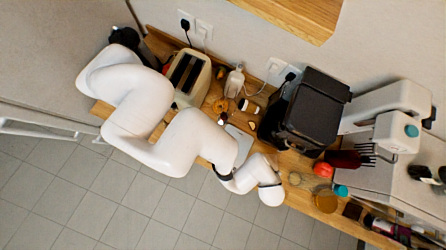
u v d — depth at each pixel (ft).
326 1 0.966
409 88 1.387
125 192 4.691
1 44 1.318
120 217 4.530
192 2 1.874
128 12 2.343
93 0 1.828
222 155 1.050
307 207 2.458
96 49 2.127
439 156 1.967
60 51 1.742
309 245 5.100
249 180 1.379
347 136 2.691
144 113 0.926
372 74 1.730
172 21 2.321
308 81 1.717
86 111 2.418
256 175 1.367
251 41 2.031
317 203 2.354
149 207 4.694
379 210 2.494
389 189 1.791
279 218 5.157
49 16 1.526
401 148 1.327
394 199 1.750
